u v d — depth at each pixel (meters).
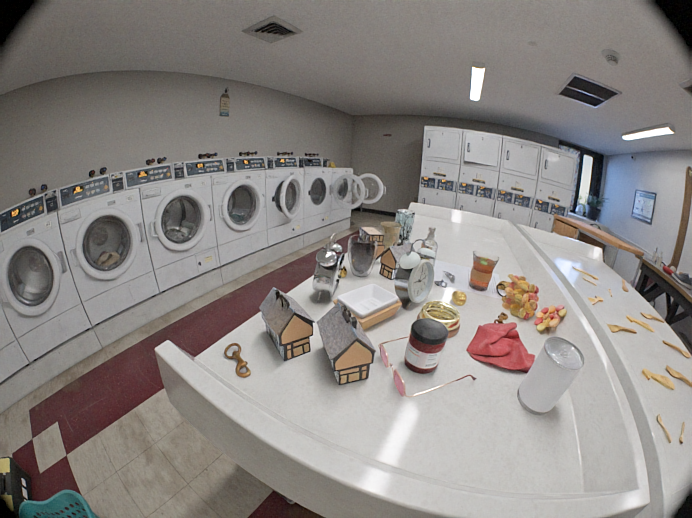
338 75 2.652
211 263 2.180
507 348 0.414
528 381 0.305
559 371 0.249
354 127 5.441
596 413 0.210
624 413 0.155
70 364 0.984
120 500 0.433
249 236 2.543
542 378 0.274
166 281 1.776
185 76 1.916
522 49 1.120
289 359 0.420
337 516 0.198
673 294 0.676
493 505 0.127
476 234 1.334
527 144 2.963
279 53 1.891
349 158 5.726
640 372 0.272
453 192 3.926
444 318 0.490
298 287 0.669
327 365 0.414
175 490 0.616
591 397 0.242
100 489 0.417
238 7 0.954
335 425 0.304
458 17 1.008
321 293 0.645
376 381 0.383
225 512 0.598
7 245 0.468
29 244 0.633
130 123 1.618
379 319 0.523
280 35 1.494
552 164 2.844
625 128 1.336
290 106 3.587
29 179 0.789
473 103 3.046
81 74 0.838
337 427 0.301
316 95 3.647
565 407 0.278
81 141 1.202
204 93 2.243
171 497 0.576
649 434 0.098
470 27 1.094
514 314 0.556
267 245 2.825
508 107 2.728
